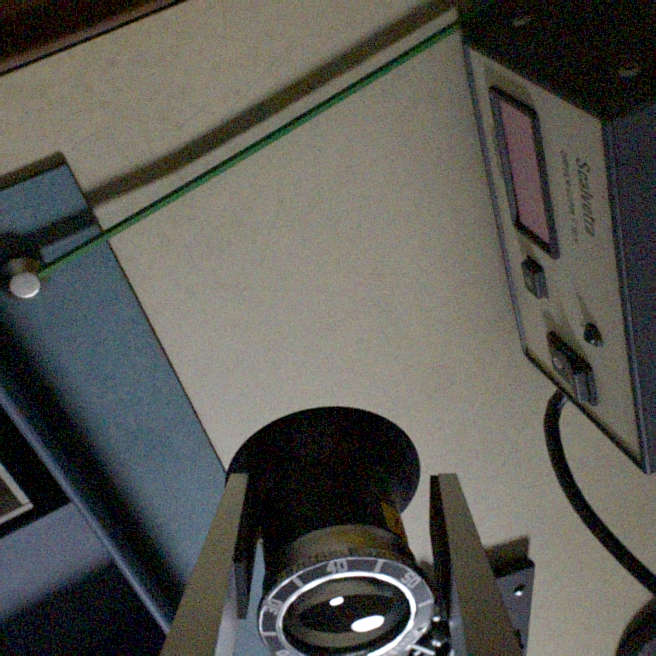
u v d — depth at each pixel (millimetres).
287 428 230
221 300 300
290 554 208
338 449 228
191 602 187
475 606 184
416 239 314
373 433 233
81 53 248
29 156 256
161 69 257
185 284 292
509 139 277
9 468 276
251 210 287
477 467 381
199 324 301
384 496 224
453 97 292
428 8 275
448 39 282
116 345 292
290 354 320
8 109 249
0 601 322
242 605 205
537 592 437
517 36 262
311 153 285
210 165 275
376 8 269
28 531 284
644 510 434
